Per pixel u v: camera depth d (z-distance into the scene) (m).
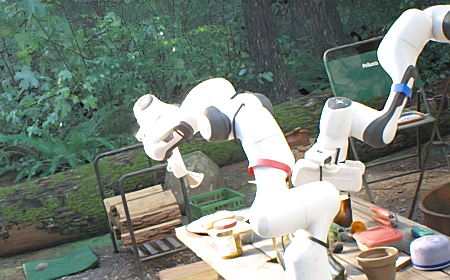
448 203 6.175
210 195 8.068
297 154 7.049
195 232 4.489
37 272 7.510
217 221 4.514
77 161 10.501
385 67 3.572
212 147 9.327
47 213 8.052
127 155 9.244
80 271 7.318
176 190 8.100
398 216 4.153
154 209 7.063
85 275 7.215
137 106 3.733
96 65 12.036
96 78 11.105
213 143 9.336
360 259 3.444
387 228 3.844
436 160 8.012
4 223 8.053
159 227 6.977
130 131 11.977
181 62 11.428
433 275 3.479
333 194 3.190
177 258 7.112
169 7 14.436
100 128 11.582
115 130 11.643
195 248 4.398
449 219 5.611
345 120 3.493
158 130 3.670
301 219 3.153
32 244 8.100
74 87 11.530
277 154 3.194
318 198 3.169
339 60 7.510
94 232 8.133
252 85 11.923
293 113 9.531
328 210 3.180
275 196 3.149
